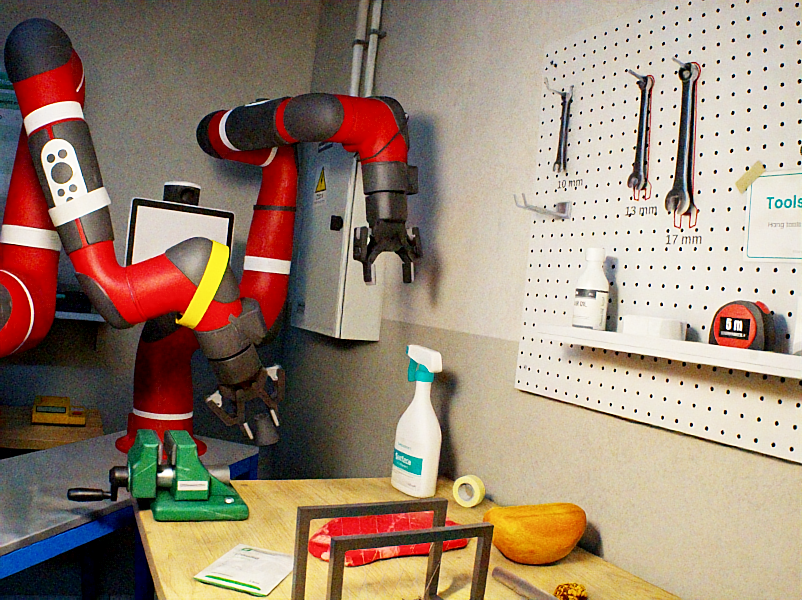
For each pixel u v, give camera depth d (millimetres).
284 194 1509
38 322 983
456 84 1486
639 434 941
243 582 763
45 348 2119
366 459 1766
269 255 1508
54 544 949
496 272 1300
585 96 1061
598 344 866
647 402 905
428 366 1222
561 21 1158
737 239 787
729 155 802
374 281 1198
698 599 808
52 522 959
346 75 2123
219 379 1035
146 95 2201
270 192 1511
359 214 1704
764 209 750
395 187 1191
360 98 1155
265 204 1511
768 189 746
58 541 958
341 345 1977
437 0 1597
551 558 909
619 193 982
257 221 1515
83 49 2092
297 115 1130
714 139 824
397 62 1779
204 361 2360
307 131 1131
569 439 1076
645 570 899
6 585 2085
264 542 918
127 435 1488
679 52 880
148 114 2210
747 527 758
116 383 2231
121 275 924
